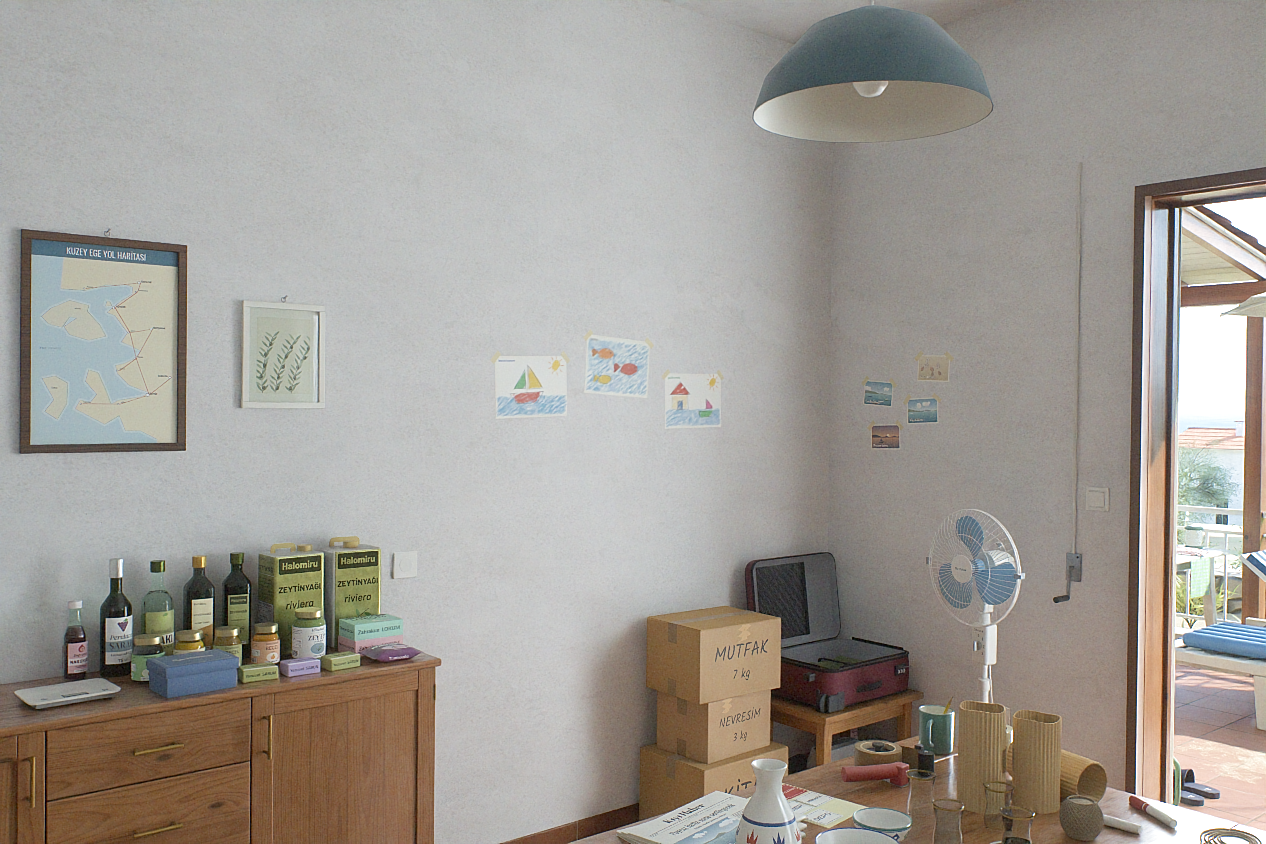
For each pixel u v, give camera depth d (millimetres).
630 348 4082
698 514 4318
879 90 1867
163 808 2616
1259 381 6703
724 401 4401
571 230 3899
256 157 3170
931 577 4070
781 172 4596
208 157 3083
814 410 4752
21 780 2421
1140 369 3727
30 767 2402
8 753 2404
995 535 4199
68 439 2859
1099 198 3889
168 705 2608
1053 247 4021
